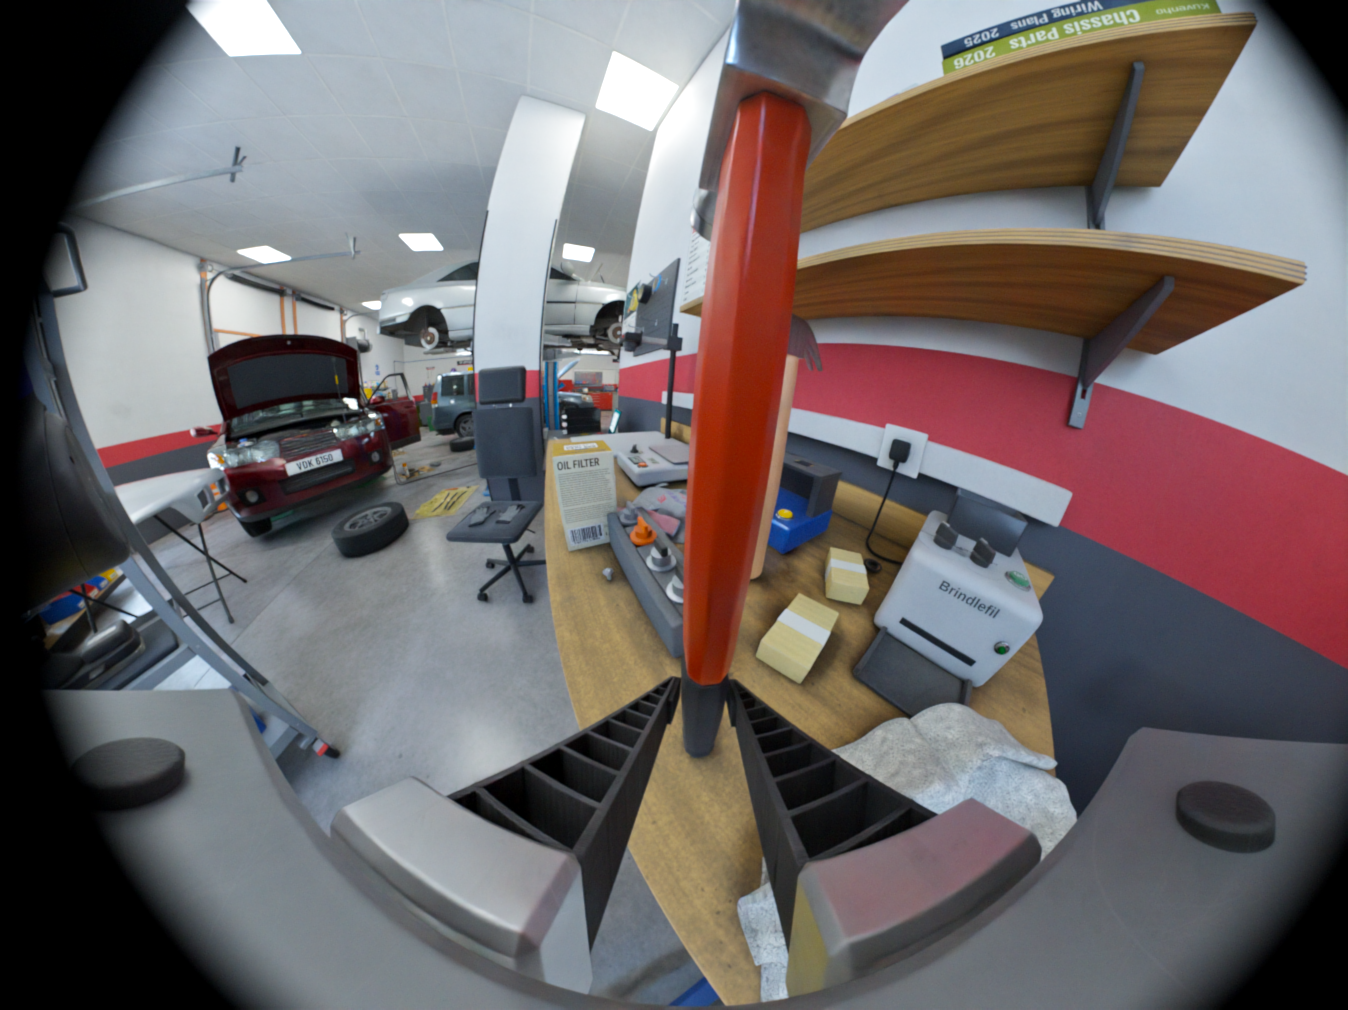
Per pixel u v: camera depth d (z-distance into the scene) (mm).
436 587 874
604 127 886
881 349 424
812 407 592
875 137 148
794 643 201
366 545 759
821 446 590
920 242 162
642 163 1423
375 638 435
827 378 542
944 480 342
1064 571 192
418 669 467
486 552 1294
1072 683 140
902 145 144
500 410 1046
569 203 1852
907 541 426
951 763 72
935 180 179
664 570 243
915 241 166
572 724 586
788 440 670
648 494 482
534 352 1560
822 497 409
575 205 1920
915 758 82
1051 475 212
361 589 563
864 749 115
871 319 422
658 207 1107
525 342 1479
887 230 323
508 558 1117
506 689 604
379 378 3253
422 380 5099
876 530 481
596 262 3670
